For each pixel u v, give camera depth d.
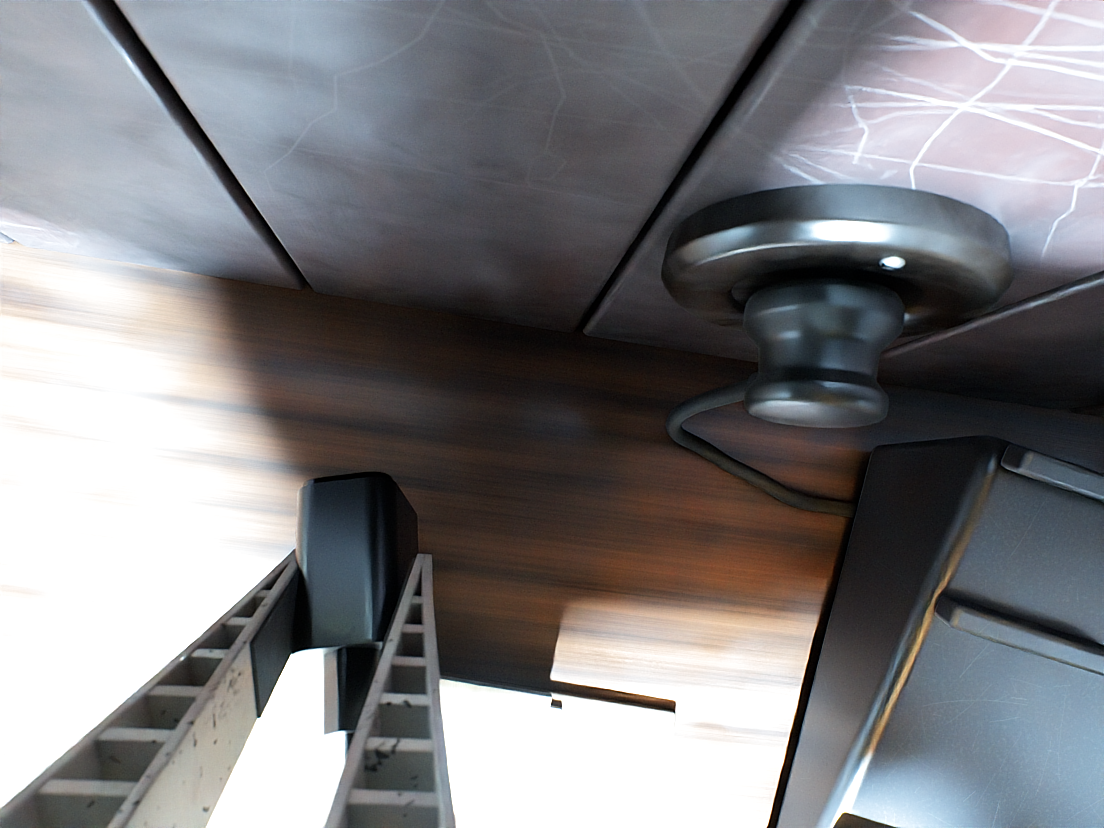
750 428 0.305
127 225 0.237
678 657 0.290
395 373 0.291
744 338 0.273
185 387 0.281
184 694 0.143
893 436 0.313
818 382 0.166
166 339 0.282
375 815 0.121
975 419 0.318
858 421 0.177
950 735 0.246
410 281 0.257
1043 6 0.097
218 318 0.286
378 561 0.191
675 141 0.142
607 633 0.288
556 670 0.284
